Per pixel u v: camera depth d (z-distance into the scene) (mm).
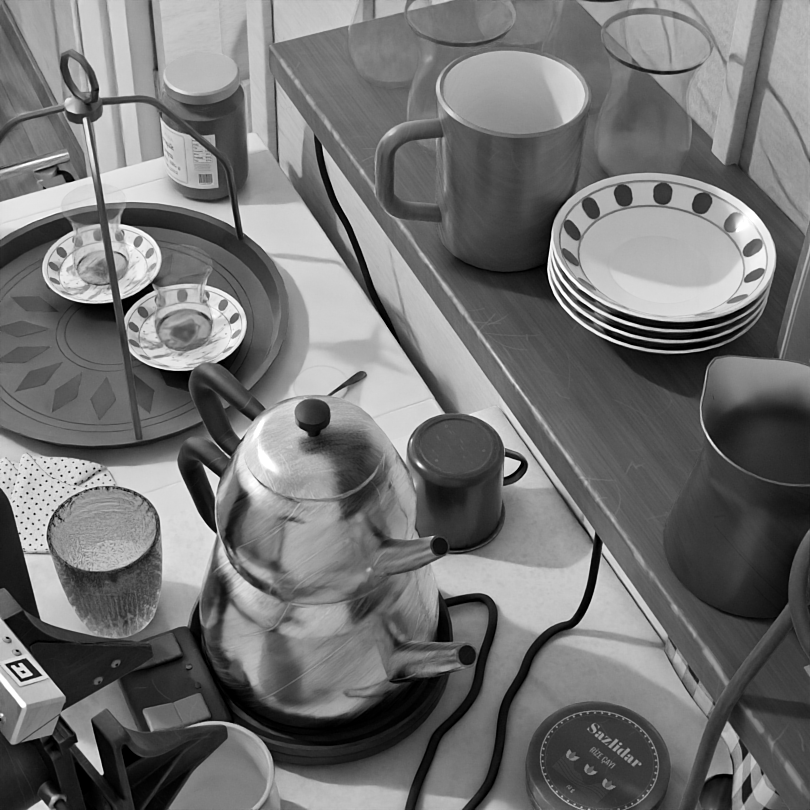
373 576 1078
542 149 816
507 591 1296
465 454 1285
